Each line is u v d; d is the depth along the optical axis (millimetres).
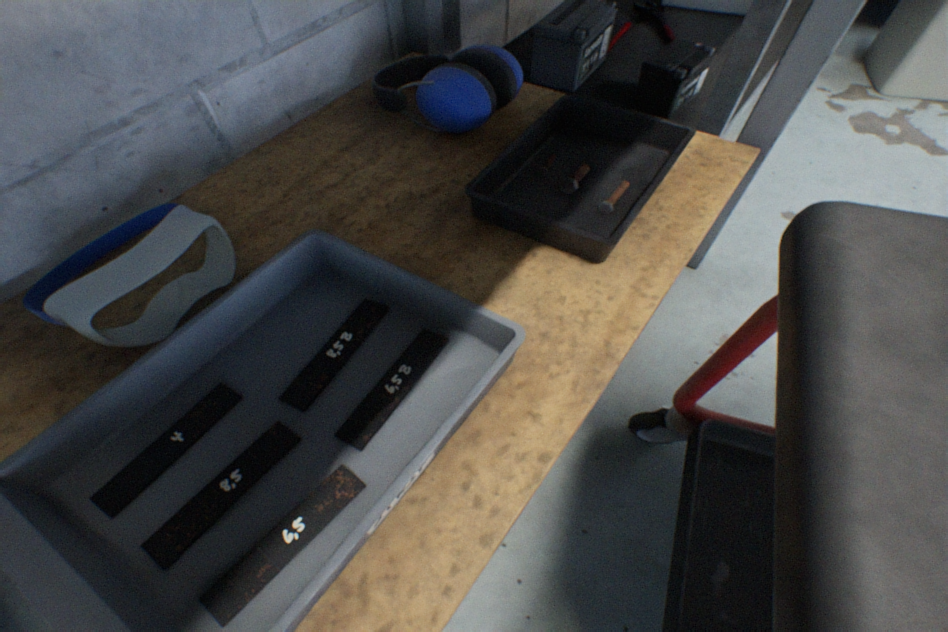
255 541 324
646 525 543
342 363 402
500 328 381
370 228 507
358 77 721
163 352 375
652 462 585
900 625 160
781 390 241
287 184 557
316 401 385
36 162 461
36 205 474
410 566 316
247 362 409
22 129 436
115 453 365
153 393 386
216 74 555
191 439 365
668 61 742
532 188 530
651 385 646
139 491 344
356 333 419
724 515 465
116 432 374
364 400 380
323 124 628
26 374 415
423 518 333
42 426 385
